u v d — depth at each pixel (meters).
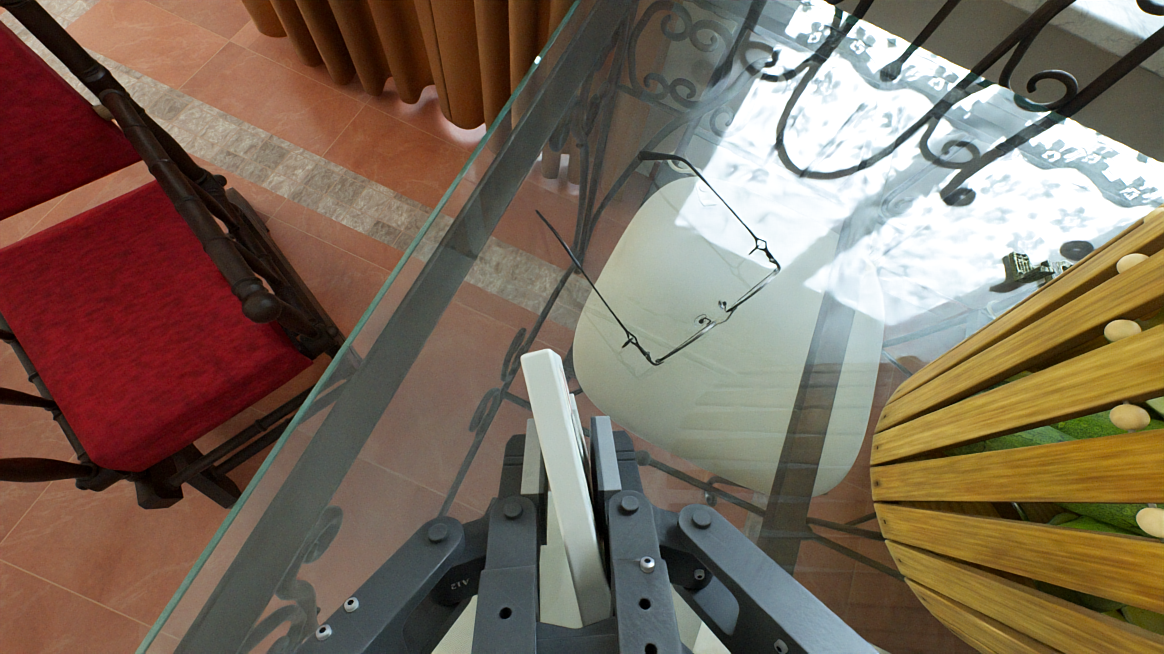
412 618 0.116
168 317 0.662
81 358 0.629
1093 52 0.691
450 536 0.115
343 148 1.183
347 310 1.058
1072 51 0.699
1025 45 0.474
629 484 0.138
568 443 0.120
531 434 0.151
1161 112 0.721
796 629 0.096
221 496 0.867
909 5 0.730
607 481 0.133
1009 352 0.230
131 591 0.840
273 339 0.680
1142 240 0.185
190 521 0.887
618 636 0.090
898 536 0.302
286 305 0.632
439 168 1.209
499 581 0.099
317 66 1.247
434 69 1.090
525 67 0.921
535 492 0.129
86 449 0.603
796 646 0.094
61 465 0.586
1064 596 0.253
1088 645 0.182
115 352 0.638
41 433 0.892
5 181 0.616
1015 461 0.205
